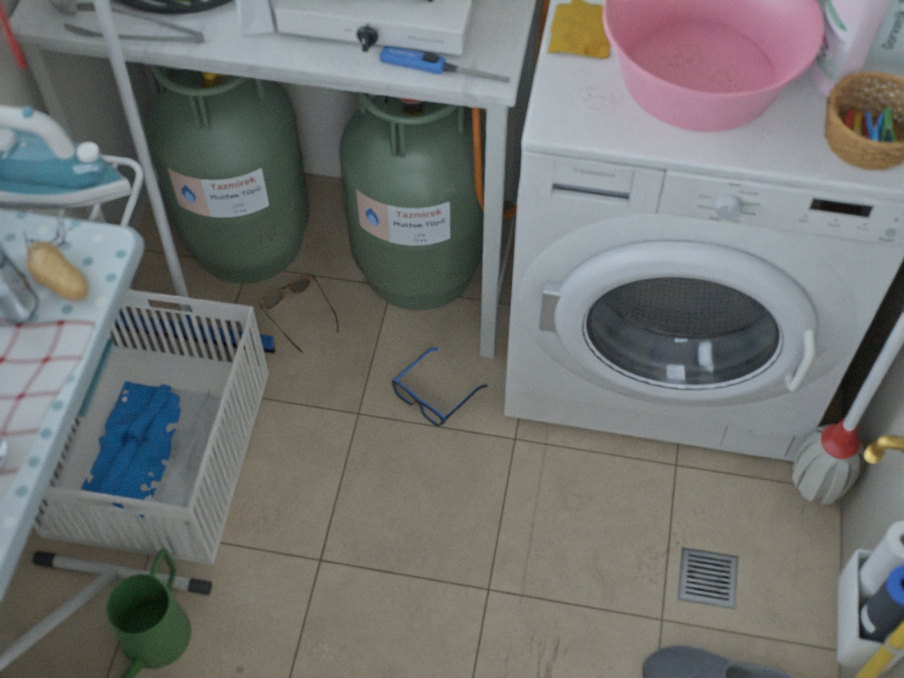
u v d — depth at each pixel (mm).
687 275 1941
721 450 2476
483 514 2400
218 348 2619
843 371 2150
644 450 2477
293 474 2451
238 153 2358
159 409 2512
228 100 2347
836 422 2510
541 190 1890
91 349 1574
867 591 1888
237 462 2426
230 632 2270
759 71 1879
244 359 2370
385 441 2491
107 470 2447
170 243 2362
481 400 2544
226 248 2562
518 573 2332
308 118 2730
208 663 2238
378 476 2447
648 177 1820
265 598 2307
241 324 2432
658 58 1895
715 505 2408
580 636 2263
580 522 2390
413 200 2323
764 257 1929
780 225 1855
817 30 1774
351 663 2237
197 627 2276
